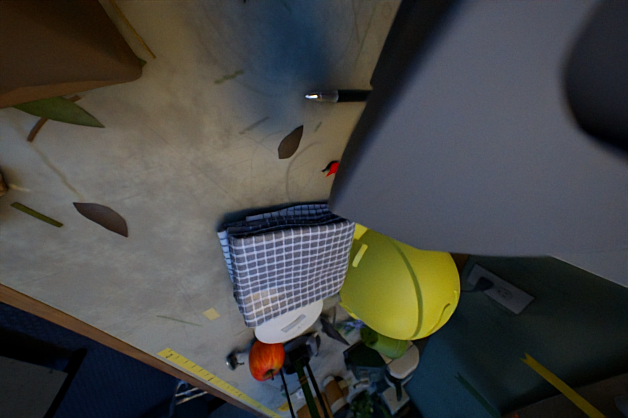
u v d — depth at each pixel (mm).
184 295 269
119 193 183
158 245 221
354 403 1115
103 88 148
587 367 416
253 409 564
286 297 263
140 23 141
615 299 342
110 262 208
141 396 1620
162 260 231
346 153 69
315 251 242
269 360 353
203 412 1995
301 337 469
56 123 147
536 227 54
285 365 466
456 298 293
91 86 137
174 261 238
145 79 155
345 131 255
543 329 456
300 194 272
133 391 1552
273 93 198
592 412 282
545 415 529
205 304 293
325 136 246
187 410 1802
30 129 144
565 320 413
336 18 191
